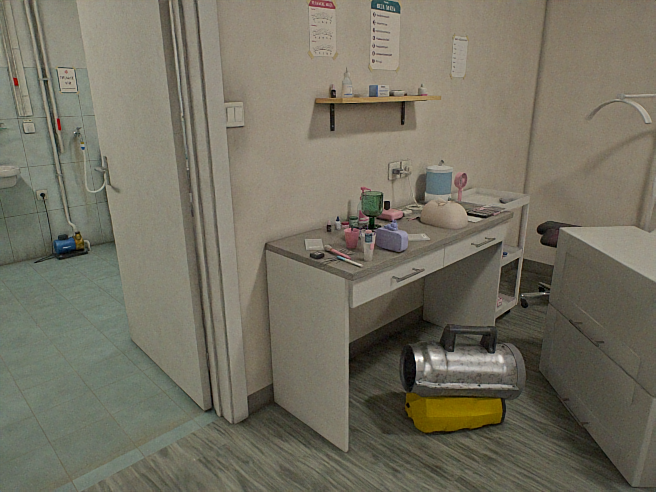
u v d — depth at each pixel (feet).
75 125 13.806
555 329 7.394
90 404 7.234
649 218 9.567
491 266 8.351
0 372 8.107
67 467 6.014
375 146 7.592
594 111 8.888
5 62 12.346
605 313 6.076
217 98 5.450
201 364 6.783
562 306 7.125
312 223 6.995
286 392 6.925
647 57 9.420
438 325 9.512
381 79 7.347
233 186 5.905
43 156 13.414
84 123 13.960
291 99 6.232
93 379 7.869
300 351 6.419
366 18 6.846
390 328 9.037
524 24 10.042
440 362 6.195
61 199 13.978
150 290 7.630
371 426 6.672
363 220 7.301
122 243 8.192
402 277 5.897
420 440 6.392
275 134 6.177
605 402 6.109
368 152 7.508
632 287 5.506
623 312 5.711
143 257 7.534
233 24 5.429
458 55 8.619
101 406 7.184
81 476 5.869
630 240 6.515
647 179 9.888
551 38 10.606
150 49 5.700
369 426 6.673
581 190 10.871
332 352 5.909
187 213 6.107
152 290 7.557
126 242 8.015
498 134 10.304
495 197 9.648
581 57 10.261
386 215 7.407
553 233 9.455
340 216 7.382
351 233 6.061
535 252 11.994
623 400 5.740
